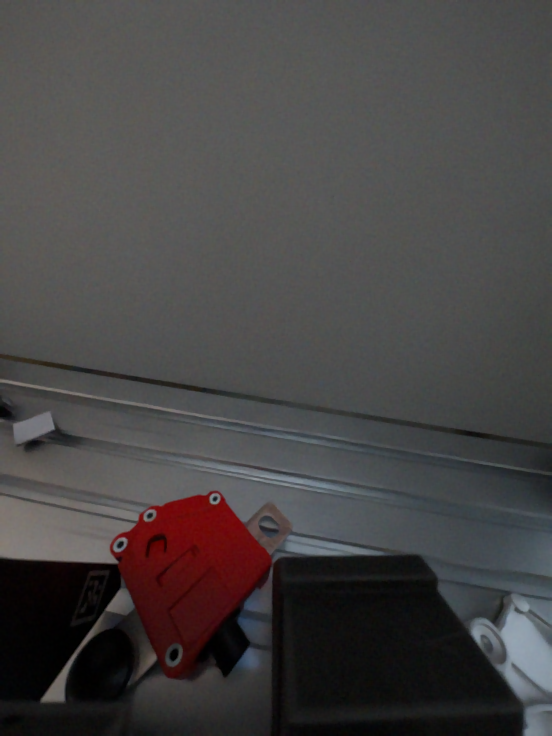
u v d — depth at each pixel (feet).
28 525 0.411
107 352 0.688
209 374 0.686
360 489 0.534
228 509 0.402
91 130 0.403
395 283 0.482
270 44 0.324
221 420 0.638
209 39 0.328
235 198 0.434
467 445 0.642
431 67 0.317
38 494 0.486
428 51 0.310
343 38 0.313
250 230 0.461
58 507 0.437
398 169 0.382
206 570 0.337
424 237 0.431
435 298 0.488
